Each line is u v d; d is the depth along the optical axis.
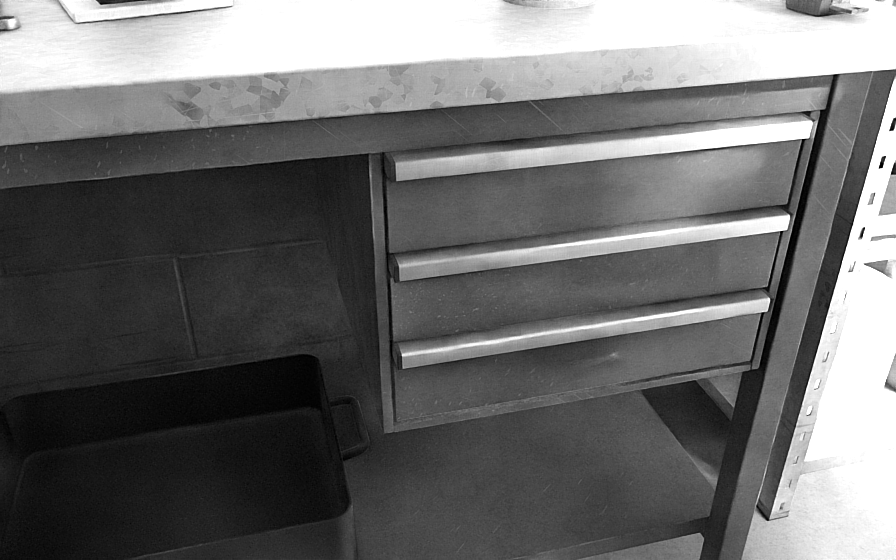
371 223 0.744
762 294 0.903
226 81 0.602
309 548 1.016
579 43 0.675
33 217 1.213
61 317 1.304
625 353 0.902
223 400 1.301
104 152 0.649
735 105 0.779
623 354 0.902
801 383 1.226
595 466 1.239
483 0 0.816
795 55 0.716
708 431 1.549
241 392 1.303
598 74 0.677
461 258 0.767
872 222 1.083
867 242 1.099
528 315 0.840
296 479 1.209
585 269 0.830
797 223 0.874
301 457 1.249
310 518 1.144
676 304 0.885
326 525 1.004
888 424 1.384
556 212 0.787
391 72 0.631
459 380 0.860
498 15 0.760
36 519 1.141
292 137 0.682
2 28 0.702
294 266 1.366
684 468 1.235
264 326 1.408
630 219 0.813
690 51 0.688
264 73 0.607
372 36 0.694
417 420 0.874
